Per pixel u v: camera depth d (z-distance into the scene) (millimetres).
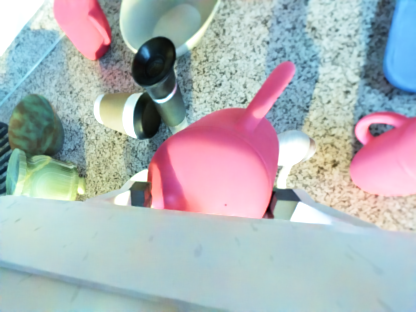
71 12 291
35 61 430
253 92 278
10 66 420
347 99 240
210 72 299
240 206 96
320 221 77
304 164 258
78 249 55
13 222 69
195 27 301
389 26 224
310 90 253
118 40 357
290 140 218
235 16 284
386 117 180
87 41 328
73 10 289
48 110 394
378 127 230
